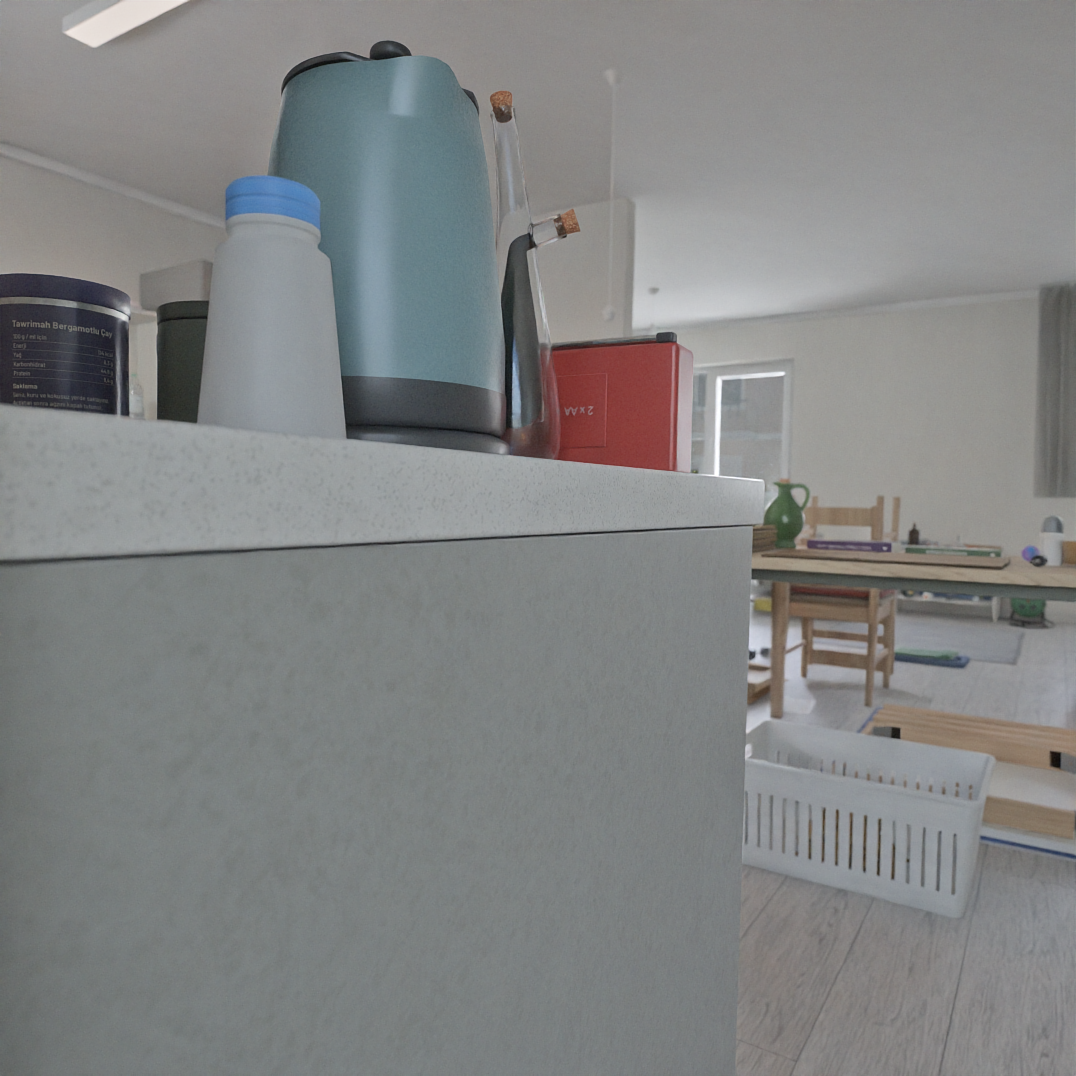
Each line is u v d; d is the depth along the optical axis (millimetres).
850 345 7208
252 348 324
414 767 329
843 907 1796
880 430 7100
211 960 252
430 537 332
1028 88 3356
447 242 430
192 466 239
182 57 3238
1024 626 6097
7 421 196
